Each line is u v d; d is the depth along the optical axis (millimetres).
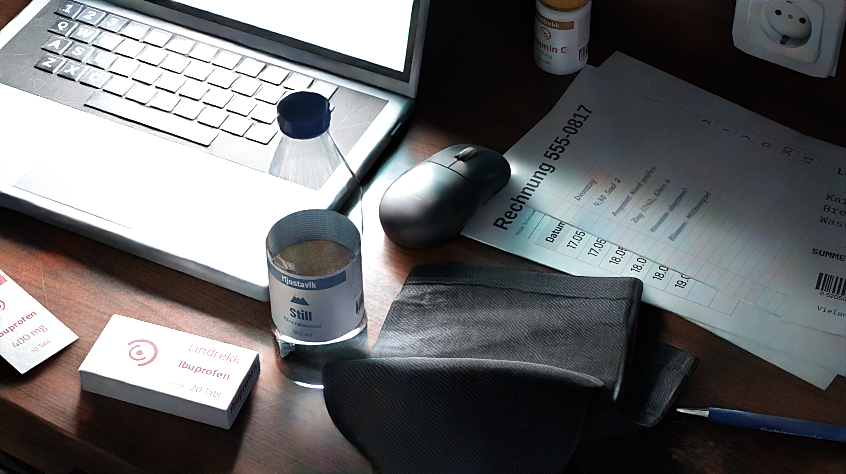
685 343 1225
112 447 1168
